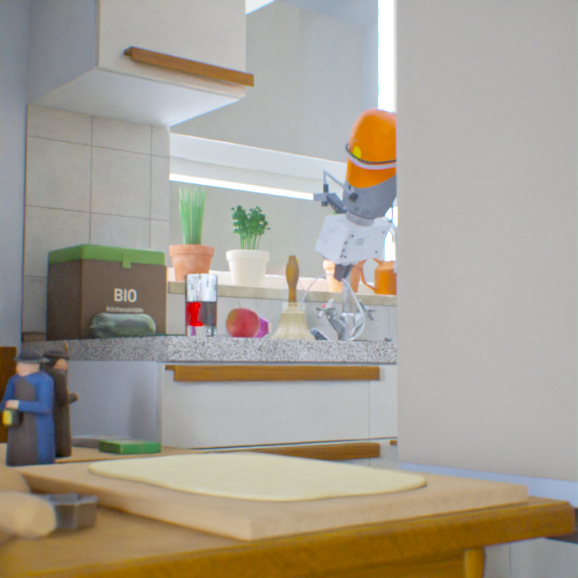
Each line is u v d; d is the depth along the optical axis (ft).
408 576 2.700
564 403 3.571
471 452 3.908
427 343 4.127
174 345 5.032
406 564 2.698
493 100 3.905
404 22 4.330
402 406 4.226
